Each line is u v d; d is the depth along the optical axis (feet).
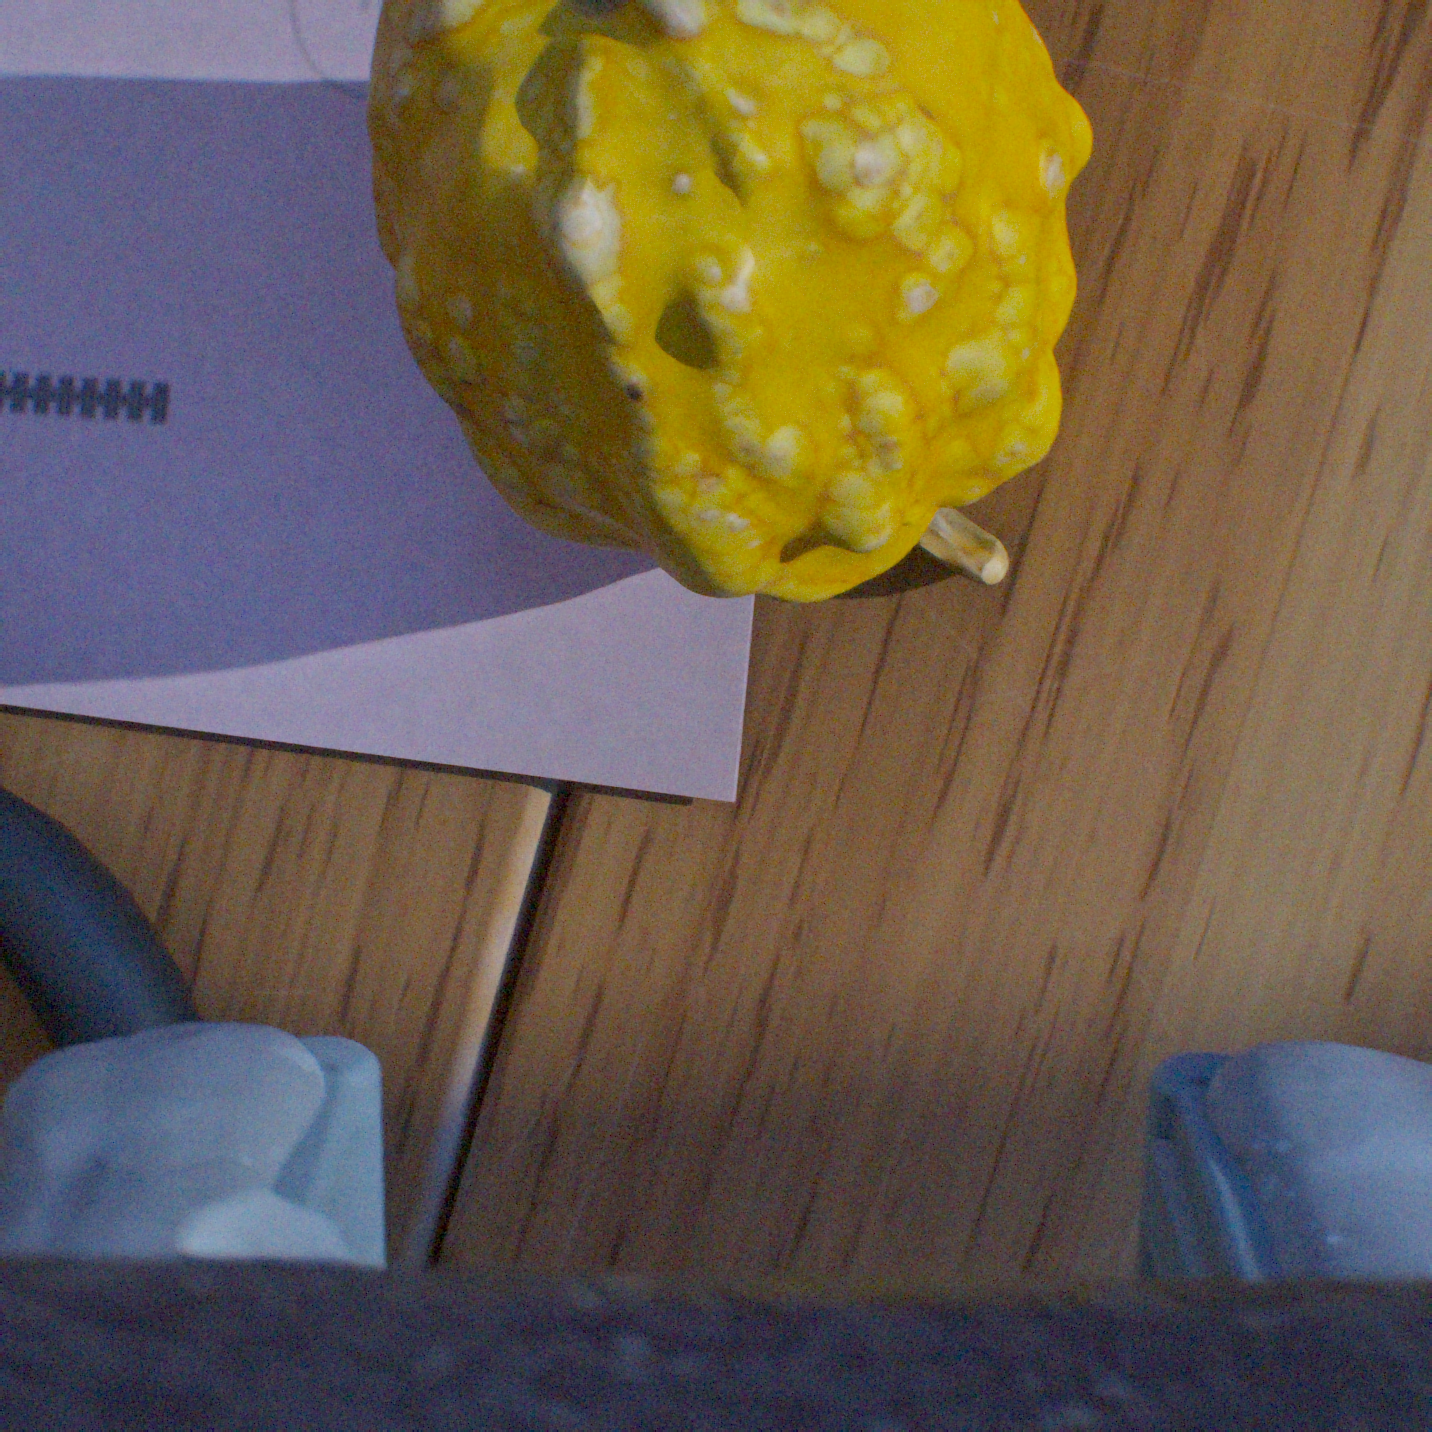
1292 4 1.077
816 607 1.153
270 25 1.237
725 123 0.924
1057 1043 1.116
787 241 0.935
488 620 1.200
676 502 0.980
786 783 1.158
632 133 0.934
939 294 0.954
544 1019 1.200
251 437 1.241
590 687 1.184
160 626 1.261
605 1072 1.189
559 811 1.207
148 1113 0.393
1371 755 1.069
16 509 1.289
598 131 0.935
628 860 1.185
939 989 1.134
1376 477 1.067
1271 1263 0.372
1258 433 1.084
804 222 0.932
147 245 1.262
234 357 1.244
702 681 1.166
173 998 1.235
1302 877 1.079
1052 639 1.116
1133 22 1.101
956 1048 1.131
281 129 1.235
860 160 0.923
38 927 1.233
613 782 1.181
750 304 0.936
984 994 1.127
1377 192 1.066
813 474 0.977
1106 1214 1.108
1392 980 1.066
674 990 1.177
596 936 1.190
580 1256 1.194
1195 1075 0.418
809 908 1.155
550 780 1.201
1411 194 1.061
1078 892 1.112
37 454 1.284
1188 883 1.096
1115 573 1.106
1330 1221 0.375
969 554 1.113
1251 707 1.086
